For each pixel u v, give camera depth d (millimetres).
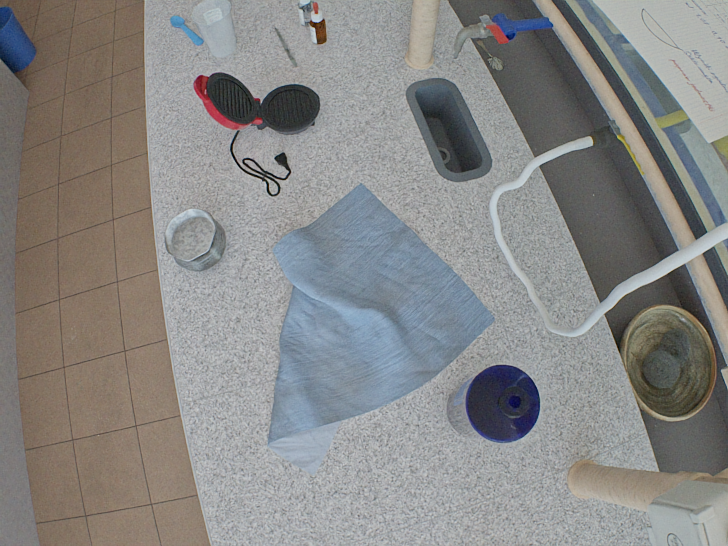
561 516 686
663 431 820
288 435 727
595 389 757
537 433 735
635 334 858
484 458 723
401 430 740
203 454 725
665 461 799
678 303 910
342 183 891
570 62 1066
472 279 826
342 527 688
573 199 993
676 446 808
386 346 765
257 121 895
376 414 749
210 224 841
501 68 1116
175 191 890
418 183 891
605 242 958
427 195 882
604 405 747
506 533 680
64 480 1488
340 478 715
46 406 1580
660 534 366
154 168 910
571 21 428
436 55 1006
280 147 921
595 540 670
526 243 849
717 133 373
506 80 1108
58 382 1614
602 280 929
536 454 723
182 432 1563
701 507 316
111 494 1478
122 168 1934
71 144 1990
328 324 797
